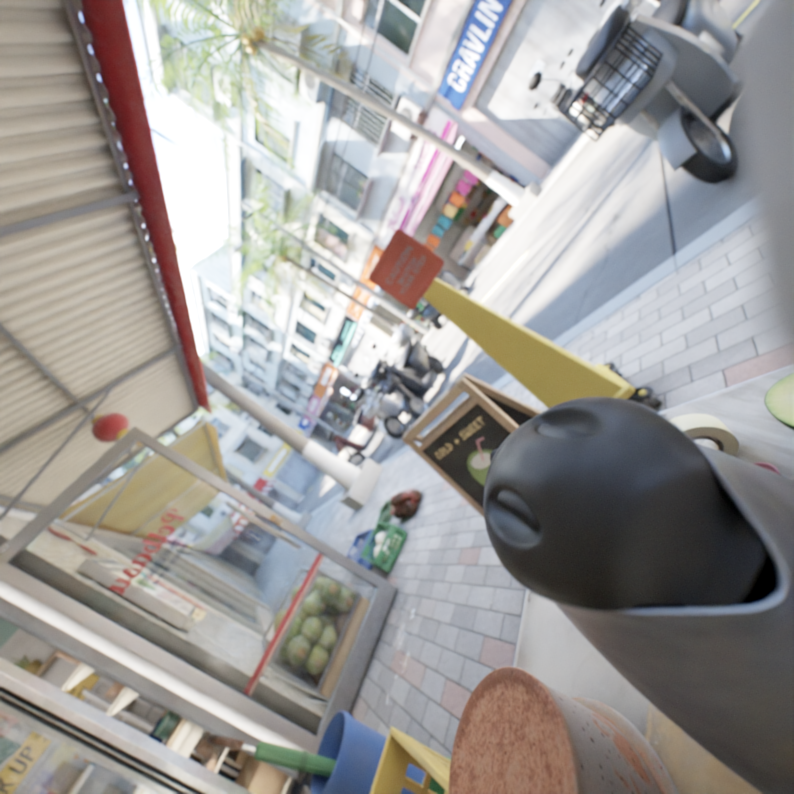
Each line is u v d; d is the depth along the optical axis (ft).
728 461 0.484
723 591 0.340
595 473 0.435
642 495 0.392
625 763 0.659
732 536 0.356
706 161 5.564
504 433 3.703
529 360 4.641
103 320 6.674
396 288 4.884
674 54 5.464
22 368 6.046
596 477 0.431
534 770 0.651
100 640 6.028
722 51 6.381
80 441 8.805
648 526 0.381
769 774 0.417
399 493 10.092
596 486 0.425
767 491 0.441
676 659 0.409
